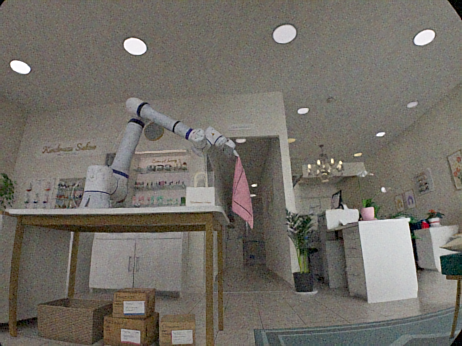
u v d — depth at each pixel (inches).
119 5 91.99
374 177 257.57
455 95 139.80
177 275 110.96
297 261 121.13
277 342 50.93
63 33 102.11
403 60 122.00
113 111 157.09
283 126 144.56
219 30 107.26
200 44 114.94
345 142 226.73
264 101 150.77
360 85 145.02
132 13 96.27
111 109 157.73
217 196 205.61
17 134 153.71
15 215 52.62
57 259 67.97
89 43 109.69
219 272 65.88
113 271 113.38
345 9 95.15
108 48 113.89
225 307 88.09
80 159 148.10
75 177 144.57
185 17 99.97
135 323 49.12
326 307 80.68
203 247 126.77
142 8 94.36
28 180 145.88
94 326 49.60
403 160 205.15
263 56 123.28
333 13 97.51
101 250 116.88
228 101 152.67
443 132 155.11
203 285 121.46
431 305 65.30
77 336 48.01
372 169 261.23
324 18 100.26
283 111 147.65
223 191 282.57
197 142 62.17
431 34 101.92
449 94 145.36
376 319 61.21
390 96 154.91
